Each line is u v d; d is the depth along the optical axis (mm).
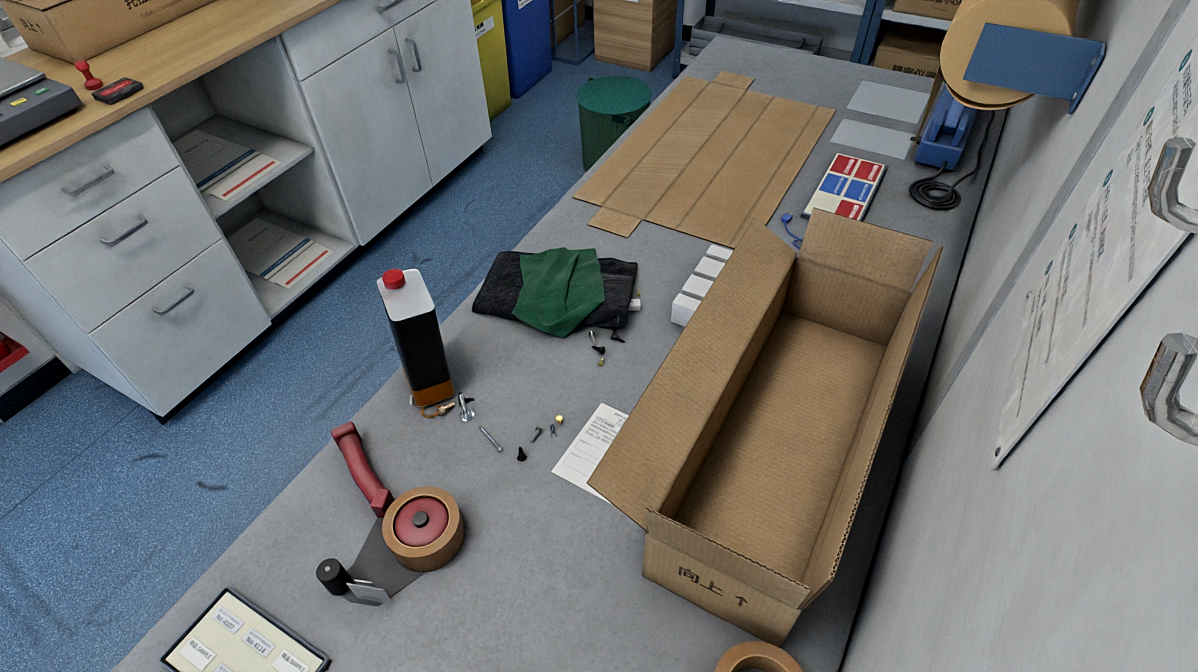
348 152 2319
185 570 1810
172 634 860
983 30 790
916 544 676
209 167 2161
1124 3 739
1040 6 760
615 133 2727
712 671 803
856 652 760
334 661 829
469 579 891
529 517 947
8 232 1518
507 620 853
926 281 930
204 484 1987
